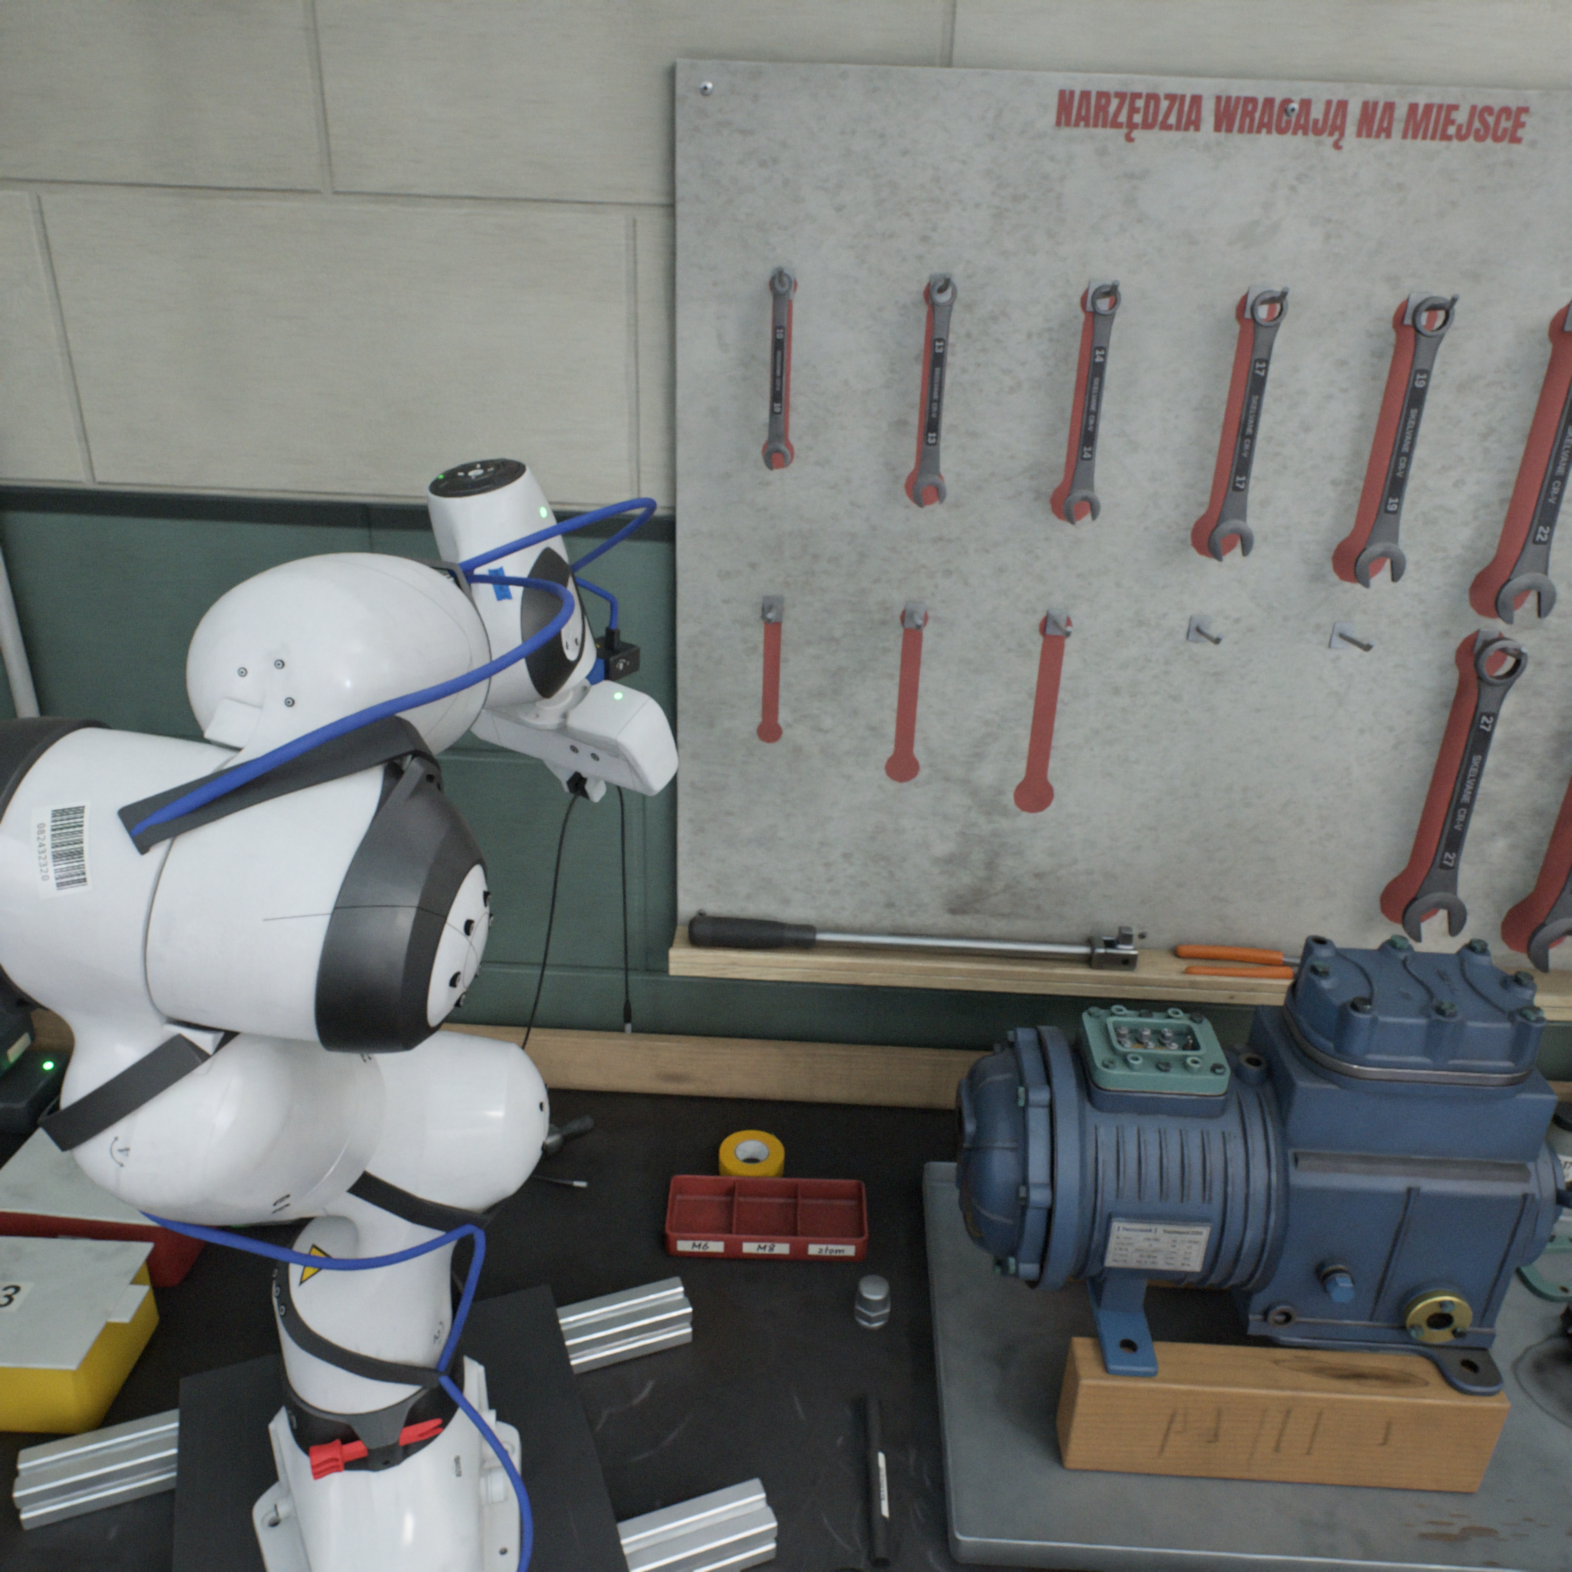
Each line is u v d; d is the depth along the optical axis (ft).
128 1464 3.154
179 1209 1.751
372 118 3.422
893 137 3.342
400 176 3.480
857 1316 3.769
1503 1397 3.219
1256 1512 3.275
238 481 3.858
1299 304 3.477
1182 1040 3.283
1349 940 4.325
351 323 3.650
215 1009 1.615
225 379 3.731
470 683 1.841
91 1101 1.661
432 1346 2.812
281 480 3.852
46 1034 4.671
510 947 4.538
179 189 3.516
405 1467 2.783
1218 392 3.583
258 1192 1.823
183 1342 3.640
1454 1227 3.160
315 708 1.742
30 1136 4.371
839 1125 4.564
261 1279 3.852
